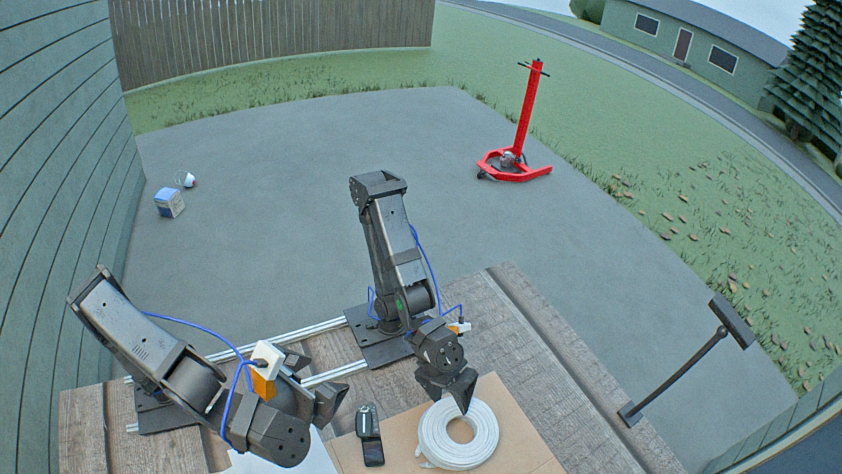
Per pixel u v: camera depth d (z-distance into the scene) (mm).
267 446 306
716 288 2138
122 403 633
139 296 1722
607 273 2207
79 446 503
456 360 616
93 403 603
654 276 2216
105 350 1342
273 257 2082
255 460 618
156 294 1756
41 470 510
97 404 606
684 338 1805
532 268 2193
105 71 1703
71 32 1122
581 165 3209
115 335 325
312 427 697
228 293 1840
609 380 825
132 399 650
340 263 2097
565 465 657
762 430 888
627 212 2796
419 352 675
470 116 3968
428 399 778
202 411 320
